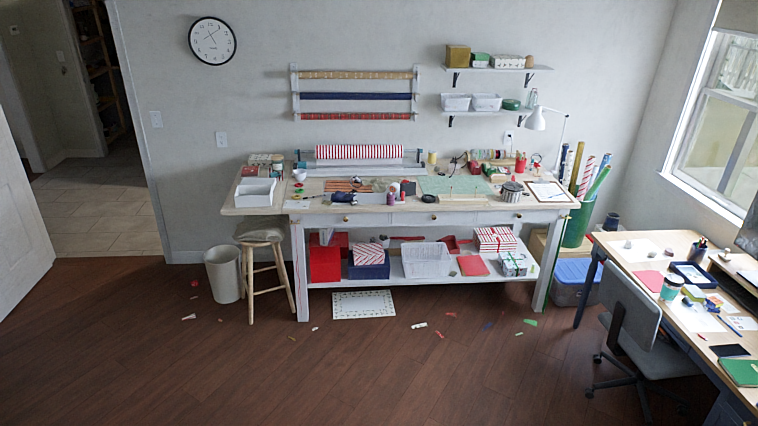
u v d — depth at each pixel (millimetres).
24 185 3336
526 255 3395
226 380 2678
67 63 5067
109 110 6225
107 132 5898
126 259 3719
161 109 3111
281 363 2802
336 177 3082
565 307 3327
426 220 2834
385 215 2793
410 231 3741
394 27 2989
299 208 2684
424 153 3427
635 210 3539
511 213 2862
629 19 3089
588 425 2470
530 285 3547
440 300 3364
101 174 5148
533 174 3181
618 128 3463
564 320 3204
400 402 2574
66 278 3481
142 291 3370
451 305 3318
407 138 3359
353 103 3203
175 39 2911
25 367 2720
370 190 2910
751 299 2262
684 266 2510
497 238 3473
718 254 2449
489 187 2995
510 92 3260
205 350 2879
